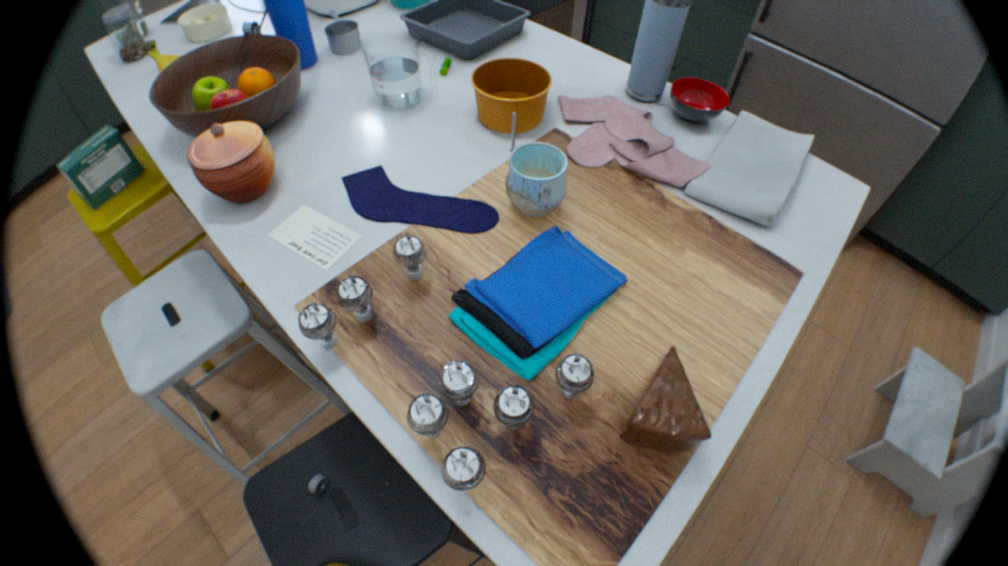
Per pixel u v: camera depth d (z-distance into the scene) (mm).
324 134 814
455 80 936
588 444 497
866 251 1915
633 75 883
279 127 824
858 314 1707
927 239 1689
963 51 1149
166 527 1156
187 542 1140
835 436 1406
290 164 761
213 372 1245
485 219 693
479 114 839
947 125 1410
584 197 734
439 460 480
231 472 1049
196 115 680
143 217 1874
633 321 595
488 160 784
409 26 1021
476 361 552
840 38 1419
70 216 1866
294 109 860
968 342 1636
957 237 1590
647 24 796
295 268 629
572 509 456
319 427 1374
